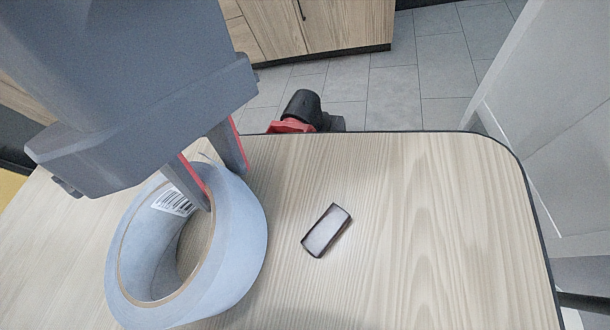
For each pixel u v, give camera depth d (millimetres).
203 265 103
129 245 131
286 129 777
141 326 97
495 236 107
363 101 1142
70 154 62
